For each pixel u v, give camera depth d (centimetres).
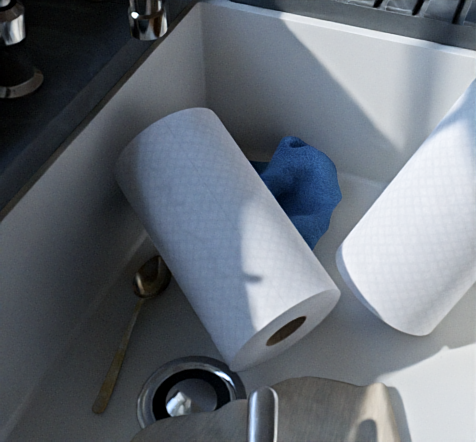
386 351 89.1
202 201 84.9
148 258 98.9
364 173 110.0
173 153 87.8
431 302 85.1
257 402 73.5
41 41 91.3
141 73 94.7
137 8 60.3
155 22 60.8
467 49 98.1
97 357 87.7
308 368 87.3
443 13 97.6
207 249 82.8
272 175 102.9
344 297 94.9
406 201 85.2
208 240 83.1
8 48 80.8
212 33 107.3
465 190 82.1
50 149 81.2
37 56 89.1
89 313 92.1
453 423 82.4
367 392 84.2
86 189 87.7
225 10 104.9
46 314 84.4
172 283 96.0
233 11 104.6
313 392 84.7
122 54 91.2
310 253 85.5
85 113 86.2
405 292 84.5
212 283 81.7
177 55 102.6
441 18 97.1
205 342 89.6
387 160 107.8
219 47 107.9
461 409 83.7
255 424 71.8
